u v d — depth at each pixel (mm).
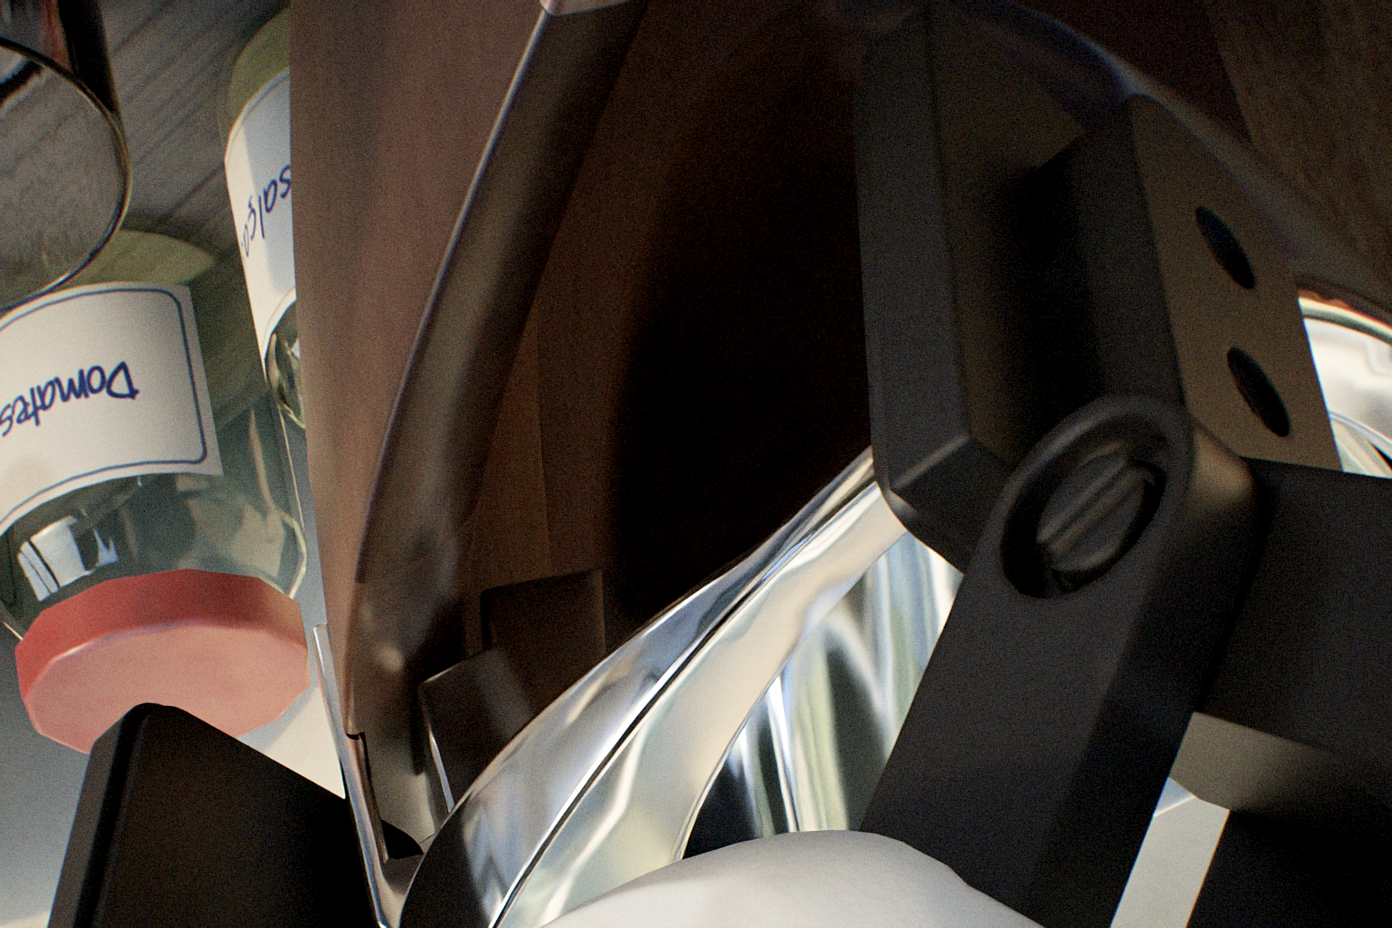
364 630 164
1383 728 82
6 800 732
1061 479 99
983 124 120
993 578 97
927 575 230
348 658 167
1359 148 351
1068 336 110
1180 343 104
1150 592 88
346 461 158
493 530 241
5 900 723
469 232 134
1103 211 113
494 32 131
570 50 129
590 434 282
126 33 497
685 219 175
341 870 180
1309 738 85
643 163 308
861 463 135
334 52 163
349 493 157
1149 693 89
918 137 115
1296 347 118
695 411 159
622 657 139
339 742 176
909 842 93
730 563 136
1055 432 98
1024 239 116
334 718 177
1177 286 108
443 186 136
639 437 169
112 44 499
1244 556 91
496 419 157
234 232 571
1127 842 88
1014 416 104
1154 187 113
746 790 218
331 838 181
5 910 722
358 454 153
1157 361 104
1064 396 108
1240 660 90
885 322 109
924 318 106
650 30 313
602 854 152
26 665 525
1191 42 355
